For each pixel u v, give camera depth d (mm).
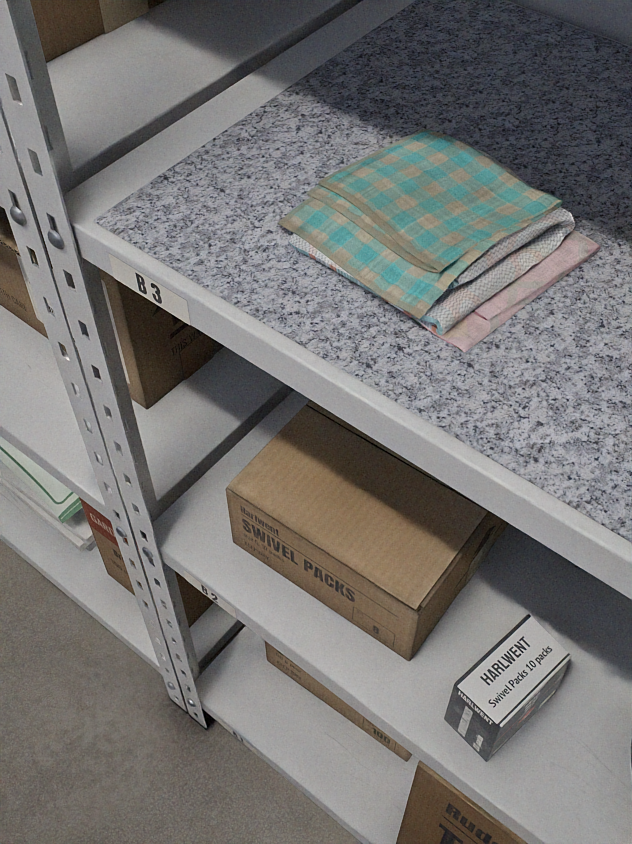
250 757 1309
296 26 749
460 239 542
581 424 492
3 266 1049
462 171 588
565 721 818
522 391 507
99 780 1289
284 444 874
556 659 771
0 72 523
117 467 836
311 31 765
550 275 555
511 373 515
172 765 1302
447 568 798
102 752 1313
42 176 571
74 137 653
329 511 827
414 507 829
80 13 711
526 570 912
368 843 1152
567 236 578
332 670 847
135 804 1269
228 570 911
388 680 841
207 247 579
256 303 548
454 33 741
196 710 1291
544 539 477
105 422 781
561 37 737
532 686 757
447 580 804
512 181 579
